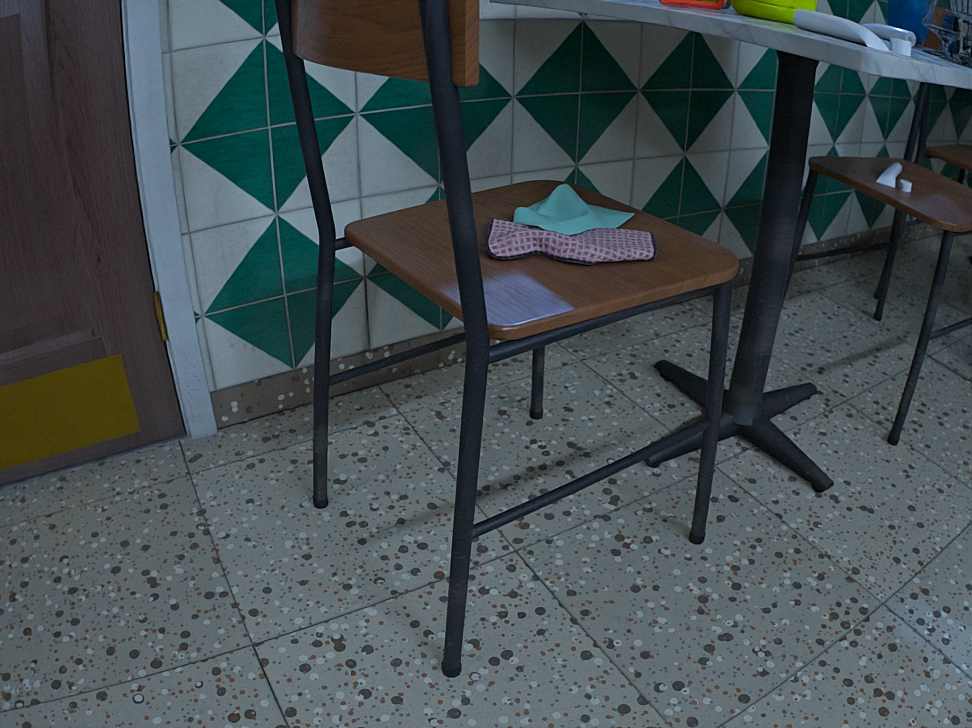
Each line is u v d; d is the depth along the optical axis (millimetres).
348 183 1218
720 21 685
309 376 1357
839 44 569
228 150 1085
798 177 1050
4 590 918
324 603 966
